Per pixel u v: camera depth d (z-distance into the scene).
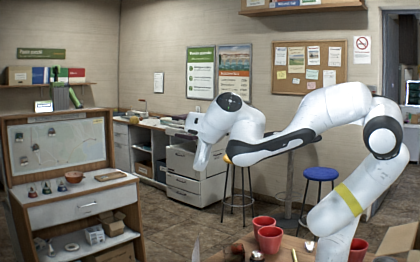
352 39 3.440
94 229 2.117
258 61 4.130
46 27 4.564
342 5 3.222
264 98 4.102
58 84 3.928
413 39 6.760
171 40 4.996
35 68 4.347
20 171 1.870
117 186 2.168
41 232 1.970
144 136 4.975
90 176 2.254
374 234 3.065
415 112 6.173
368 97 0.803
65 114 2.193
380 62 3.341
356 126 3.452
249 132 0.928
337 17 3.523
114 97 5.792
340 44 3.511
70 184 2.031
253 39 4.159
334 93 0.828
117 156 4.933
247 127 0.938
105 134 2.498
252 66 4.183
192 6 4.729
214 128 0.966
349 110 0.807
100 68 5.510
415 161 5.615
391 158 0.777
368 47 3.339
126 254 2.273
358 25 3.391
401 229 1.086
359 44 3.395
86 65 5.265
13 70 3.943
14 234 1.875
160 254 2.714
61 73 4.754
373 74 3.325
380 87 3.380
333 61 3.565
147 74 5.349
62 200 1.809
